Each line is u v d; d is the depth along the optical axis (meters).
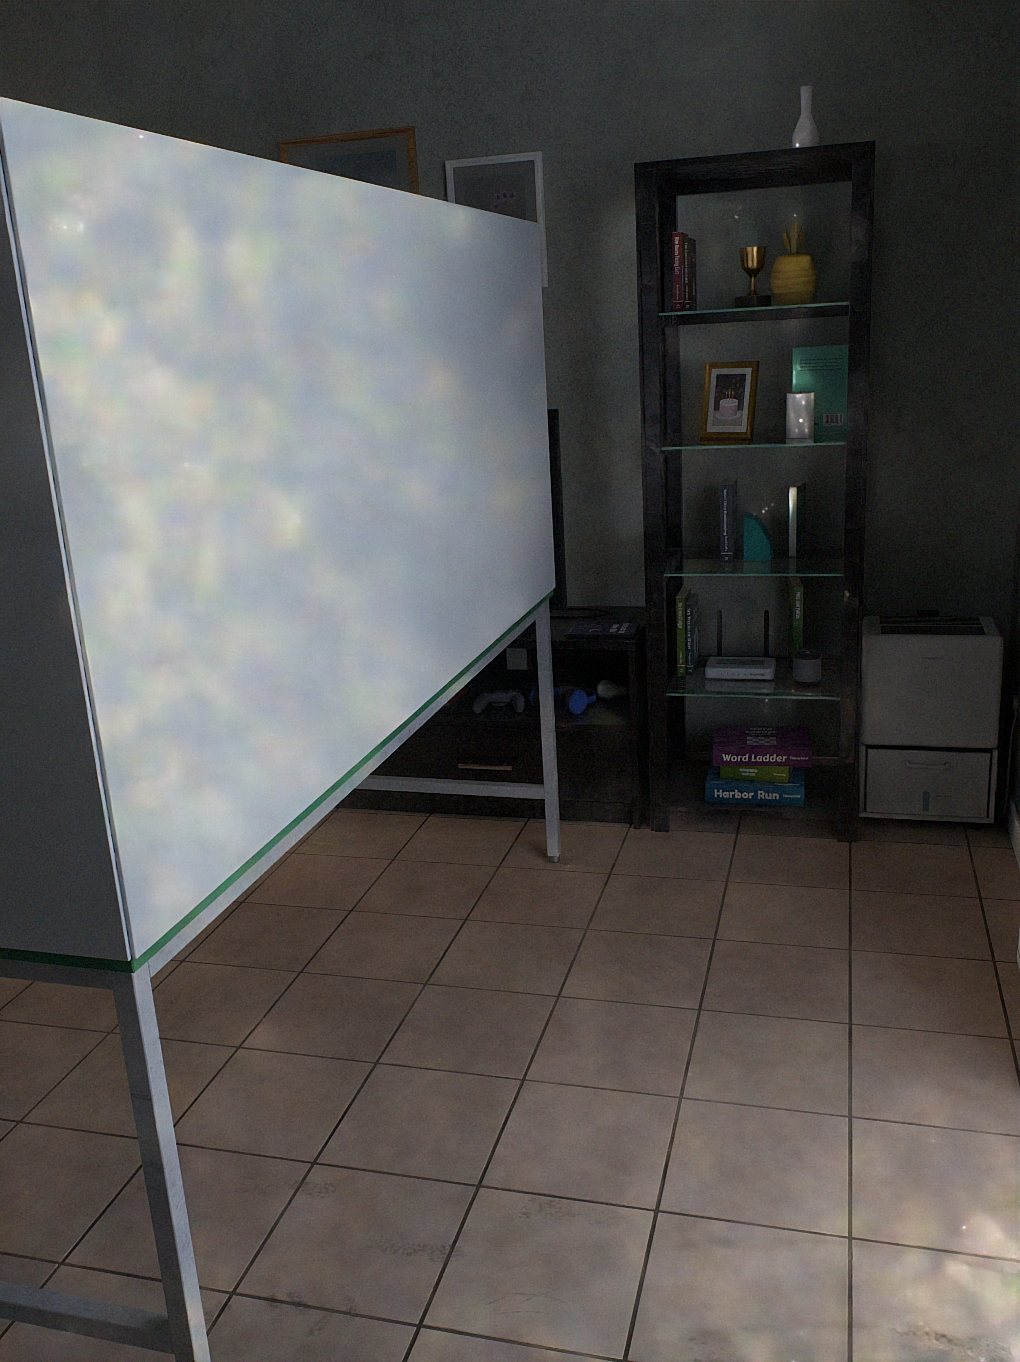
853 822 3.254
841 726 3.186
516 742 3.458
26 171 1.125
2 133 1.094
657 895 3.041
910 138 3.130
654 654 3.264
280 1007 2.634
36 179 1.138
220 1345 1.757
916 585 3.450
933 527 3.393
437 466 2.212
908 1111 2.175
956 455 3.322
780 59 3.156
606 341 3.481
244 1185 2.086
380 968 2.771
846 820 3.257
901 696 3.209
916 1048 2.357
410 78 3.413
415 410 2.098
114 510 1.270
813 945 2.759
